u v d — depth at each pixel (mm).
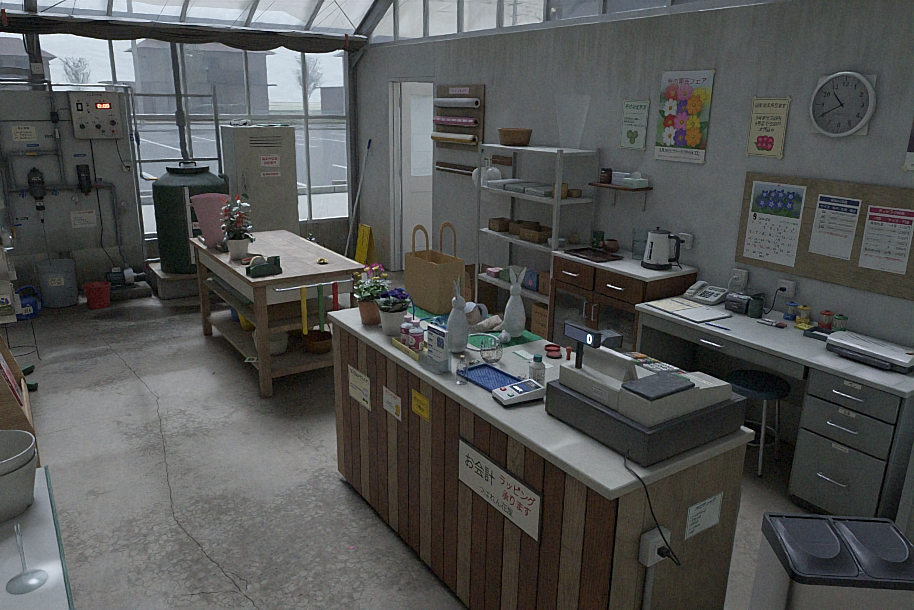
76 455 3531
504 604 2260
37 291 5735
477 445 2257
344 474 3295
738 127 3751
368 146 7346
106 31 5691
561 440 1979
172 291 6271
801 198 3498
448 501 2476
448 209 6289
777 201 3608
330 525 2985
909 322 3174
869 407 2820
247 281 4050
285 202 6872
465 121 5720
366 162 7525
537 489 2014
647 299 3905
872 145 3196
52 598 1256
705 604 2165
